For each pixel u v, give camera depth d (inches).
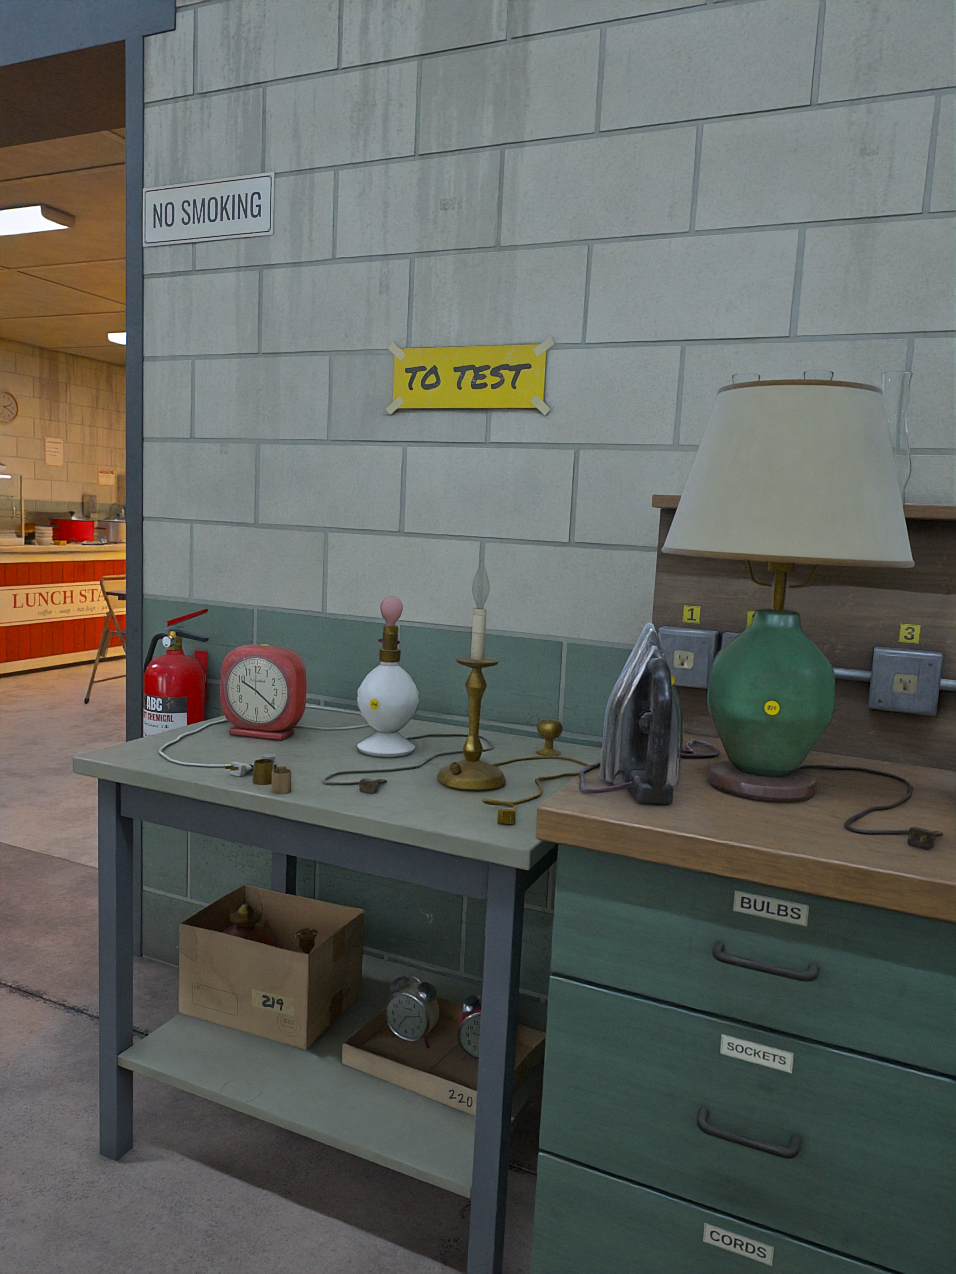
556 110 72.18
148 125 88.50
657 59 68.70
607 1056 47.16
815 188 65.19
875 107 63.17
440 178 76.77
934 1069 40.74
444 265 77.36
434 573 80.64
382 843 56.73
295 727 76.64
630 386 71.94
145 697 87.37
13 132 112.45
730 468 46.04
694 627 63.23
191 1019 73.02
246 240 85.20
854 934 41.56
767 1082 43.88
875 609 58.40
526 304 74.77
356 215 80.32
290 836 59.59
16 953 99.36
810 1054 42.91
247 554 88.77
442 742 74.07
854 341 65.13
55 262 229.01
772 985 43.31
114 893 66.12
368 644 84.18
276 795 58.32
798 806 48.38
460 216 76.36
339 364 82.45
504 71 73.57
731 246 67.89
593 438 73.60
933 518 54.05
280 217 83.45
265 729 72.29
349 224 80.68
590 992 47.19
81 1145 70.43
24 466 358.62
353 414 82.38
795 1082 43.33
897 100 62.59
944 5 60.91
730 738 49.91
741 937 43.69
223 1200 65.59
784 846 42.10
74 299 270.82
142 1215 63.84
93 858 126.61
